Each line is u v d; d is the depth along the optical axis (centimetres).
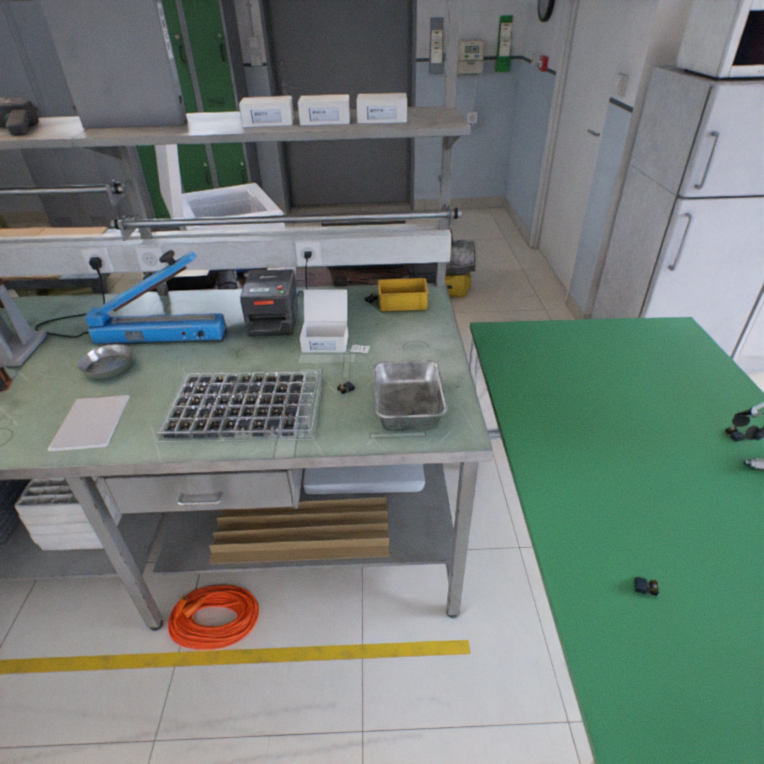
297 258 183.4
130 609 186.2
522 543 204.5
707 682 94.1
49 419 141.9
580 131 331.6
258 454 129.7
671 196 229.0
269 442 133.0
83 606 187.4
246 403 143.1
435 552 178.8
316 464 129.8
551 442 143.2
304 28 429.6
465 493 143.0
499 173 484.0
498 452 243.9
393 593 189.0
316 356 163.1
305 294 168.1
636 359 173.1
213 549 178.9
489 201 499.0
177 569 175.6
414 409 142.0
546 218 400.8
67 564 178.0
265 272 176.5
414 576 194.2
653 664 96.7
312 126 145.1
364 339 170.2
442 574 194.6
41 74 387.4
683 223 228.1
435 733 153.7
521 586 190.1
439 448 130.1
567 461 137.5
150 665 170.6
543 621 179.7
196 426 136.1
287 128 143.8
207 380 151.8
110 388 152.3
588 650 99.0
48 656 173.7
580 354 176.1
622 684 94.1
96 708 160.9
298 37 433.2
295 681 165.9
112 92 144.1
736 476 132.2
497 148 471.0
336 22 427.9
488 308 349.9
